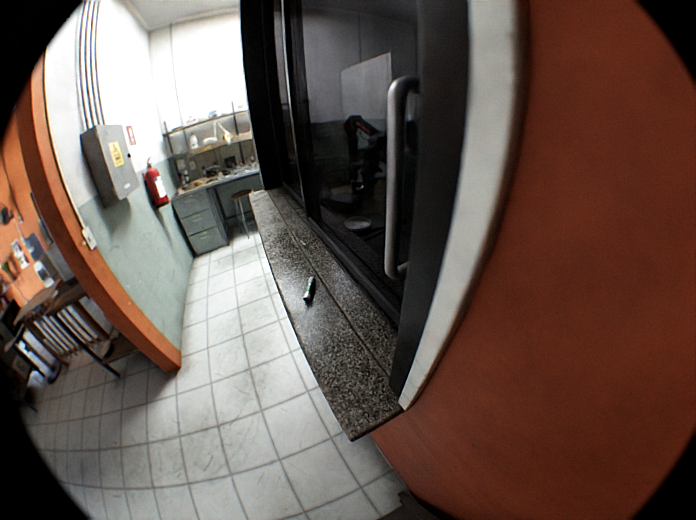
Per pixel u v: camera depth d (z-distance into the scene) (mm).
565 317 54
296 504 594
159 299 1239
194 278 2004
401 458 427
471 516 160
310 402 1079
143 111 1239
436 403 161
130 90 907
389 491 663
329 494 654
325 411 1036
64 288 603
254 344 1396
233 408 998
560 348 57
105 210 747
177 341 1283
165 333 1155
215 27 1354
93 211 627
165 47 1157
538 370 68
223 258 2293
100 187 669
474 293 94
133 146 1112
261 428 923
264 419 970
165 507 350
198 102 1852
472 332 102
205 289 1864
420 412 201
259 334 1470
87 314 891
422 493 408
